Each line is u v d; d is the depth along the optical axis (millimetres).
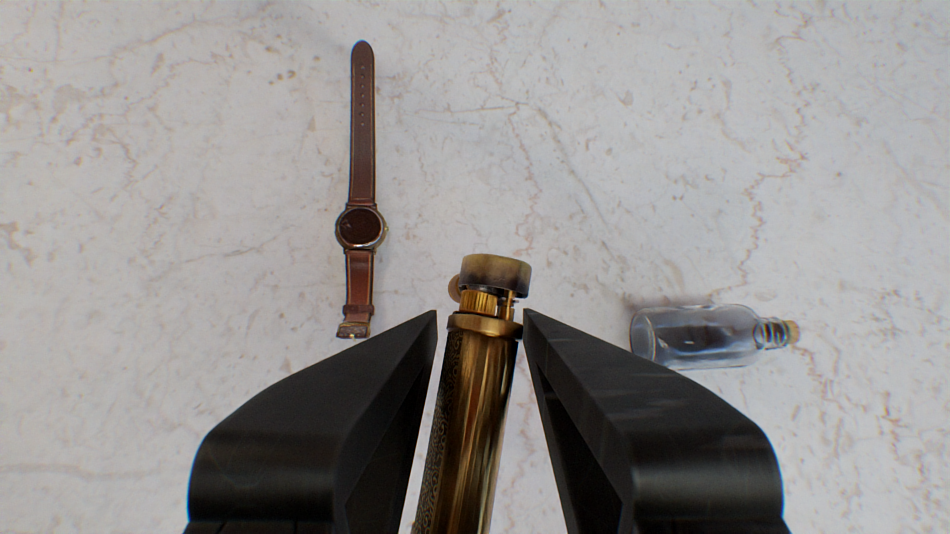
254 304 327
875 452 334
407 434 114
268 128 372
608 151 395
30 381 299
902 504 324
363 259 338
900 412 345
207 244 338
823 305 367
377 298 336
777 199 395
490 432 121
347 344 324
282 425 75
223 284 329
